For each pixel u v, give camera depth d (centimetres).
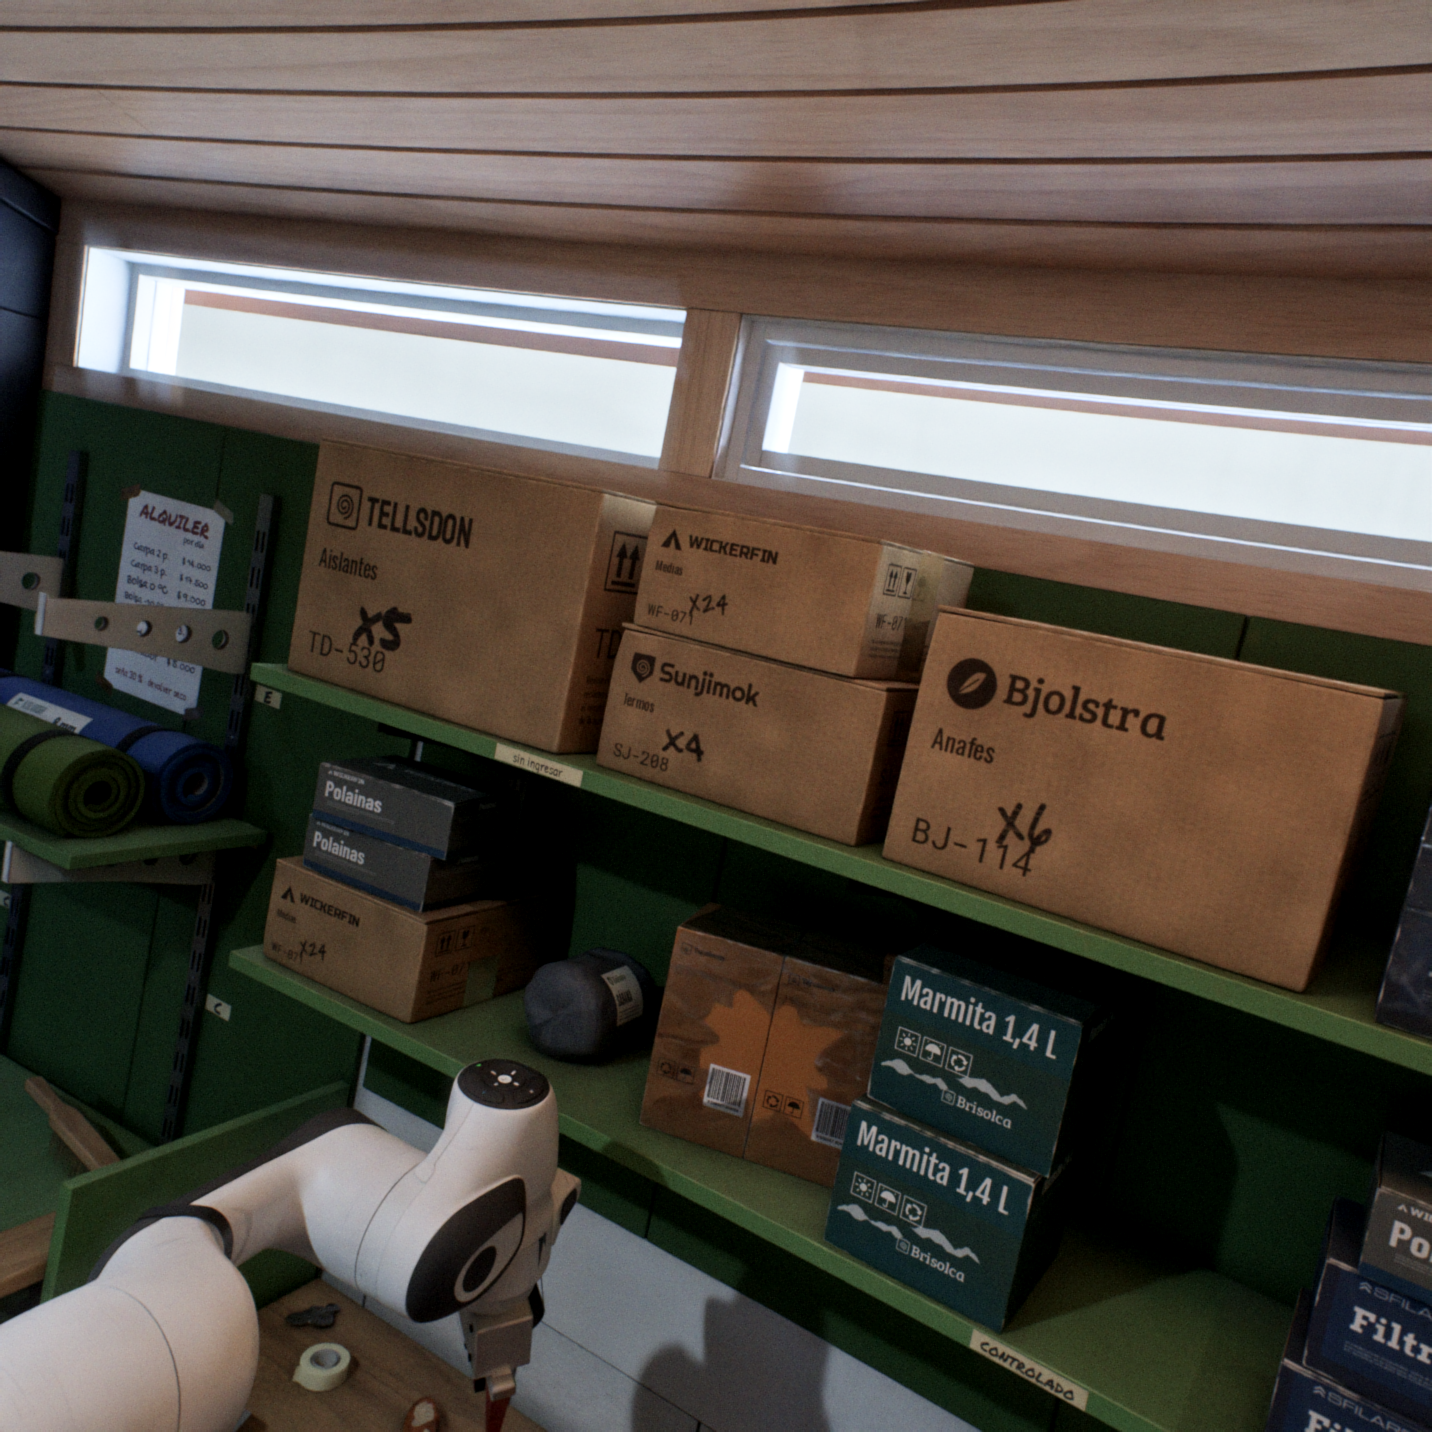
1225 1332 99.7
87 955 191.0
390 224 157.5
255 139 147.6
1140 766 84.9
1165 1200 111.9
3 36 145.7
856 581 95.6
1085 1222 112.2
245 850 173.2
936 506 124.9
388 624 120.3
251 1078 173.0
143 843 154.0
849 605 95.9
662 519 105.3
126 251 185.6
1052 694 88.0
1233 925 82.0
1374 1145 103.7
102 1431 60.0
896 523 124.3
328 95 131.3
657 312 141.4
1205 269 108.9
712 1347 137.2
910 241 119.6
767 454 135.1
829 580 96.8
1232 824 82.0
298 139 143.6
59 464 192.6
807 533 97.8
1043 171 102.8
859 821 96.5
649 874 139.5
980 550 120.0
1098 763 86.4
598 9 101.9
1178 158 96.6
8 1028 200.6
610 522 108.6
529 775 146.6
